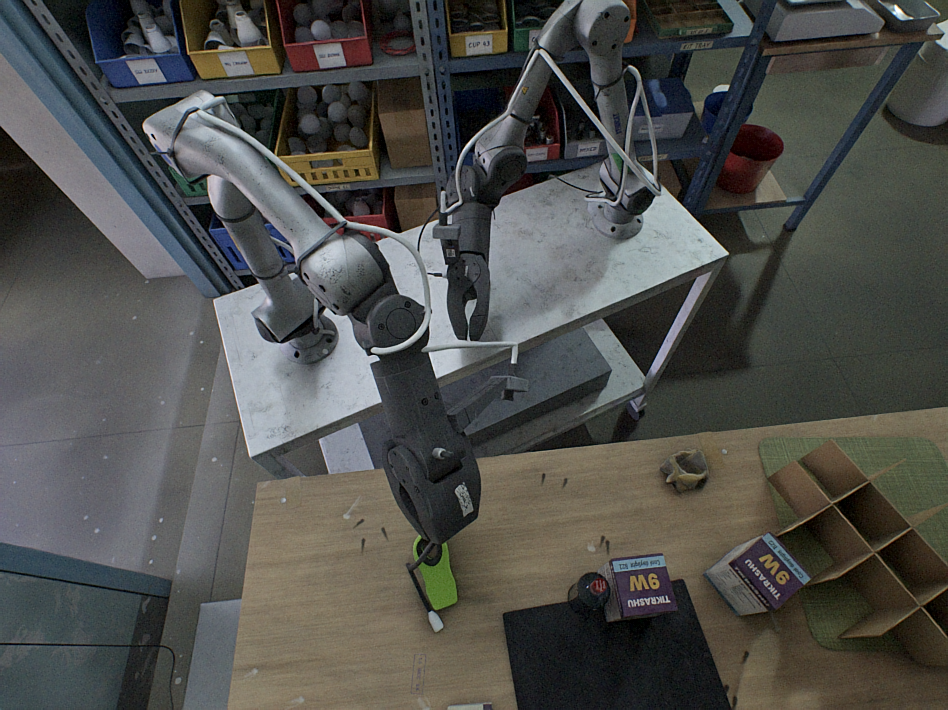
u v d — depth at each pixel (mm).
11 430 1744
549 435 1459
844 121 2470
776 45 1406
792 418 1677
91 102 1343
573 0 663
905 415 828
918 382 1731
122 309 2004
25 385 1836
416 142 1593
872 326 1854
